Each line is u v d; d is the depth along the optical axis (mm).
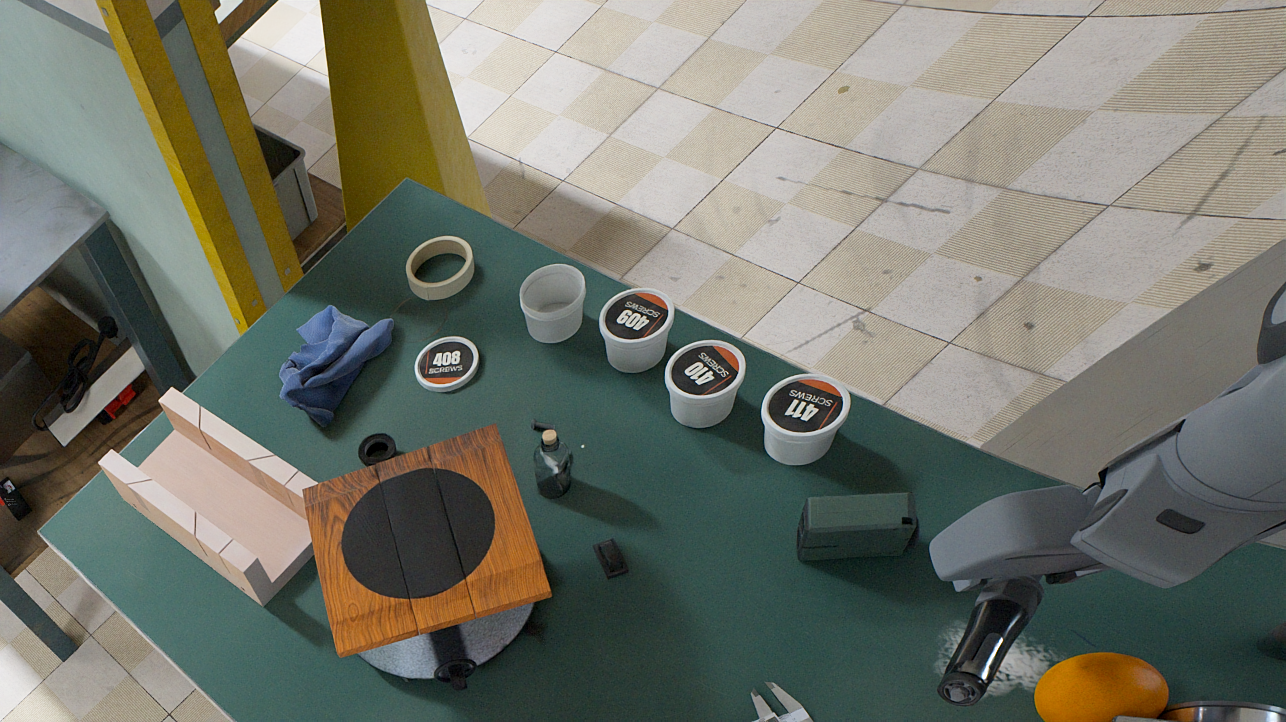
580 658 1232
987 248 2124
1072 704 993
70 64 1524
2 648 2574
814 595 1170
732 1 2581
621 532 1276
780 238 2287
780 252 2274
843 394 1181
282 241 1682
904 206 2219
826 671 1135
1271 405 769
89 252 1866
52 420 2241
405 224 1584
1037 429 1315
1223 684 1024
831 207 2275
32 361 2259
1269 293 1303
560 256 1465
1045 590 1097
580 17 2734
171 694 2359
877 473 1200
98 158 1714
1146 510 817
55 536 1579
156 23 1341
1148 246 2030
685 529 1250
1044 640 1079
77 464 2287
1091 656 1000
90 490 1591
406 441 1432
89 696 2432
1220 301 1314
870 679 1117
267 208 1624
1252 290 1310
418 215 1582
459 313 1486
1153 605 1064
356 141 1822
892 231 2205
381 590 1182
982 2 2344
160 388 2188
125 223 1844
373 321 1533
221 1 1943
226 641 1405
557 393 1382
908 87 2325
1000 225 2134
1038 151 2171
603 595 1253
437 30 2896
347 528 1229
